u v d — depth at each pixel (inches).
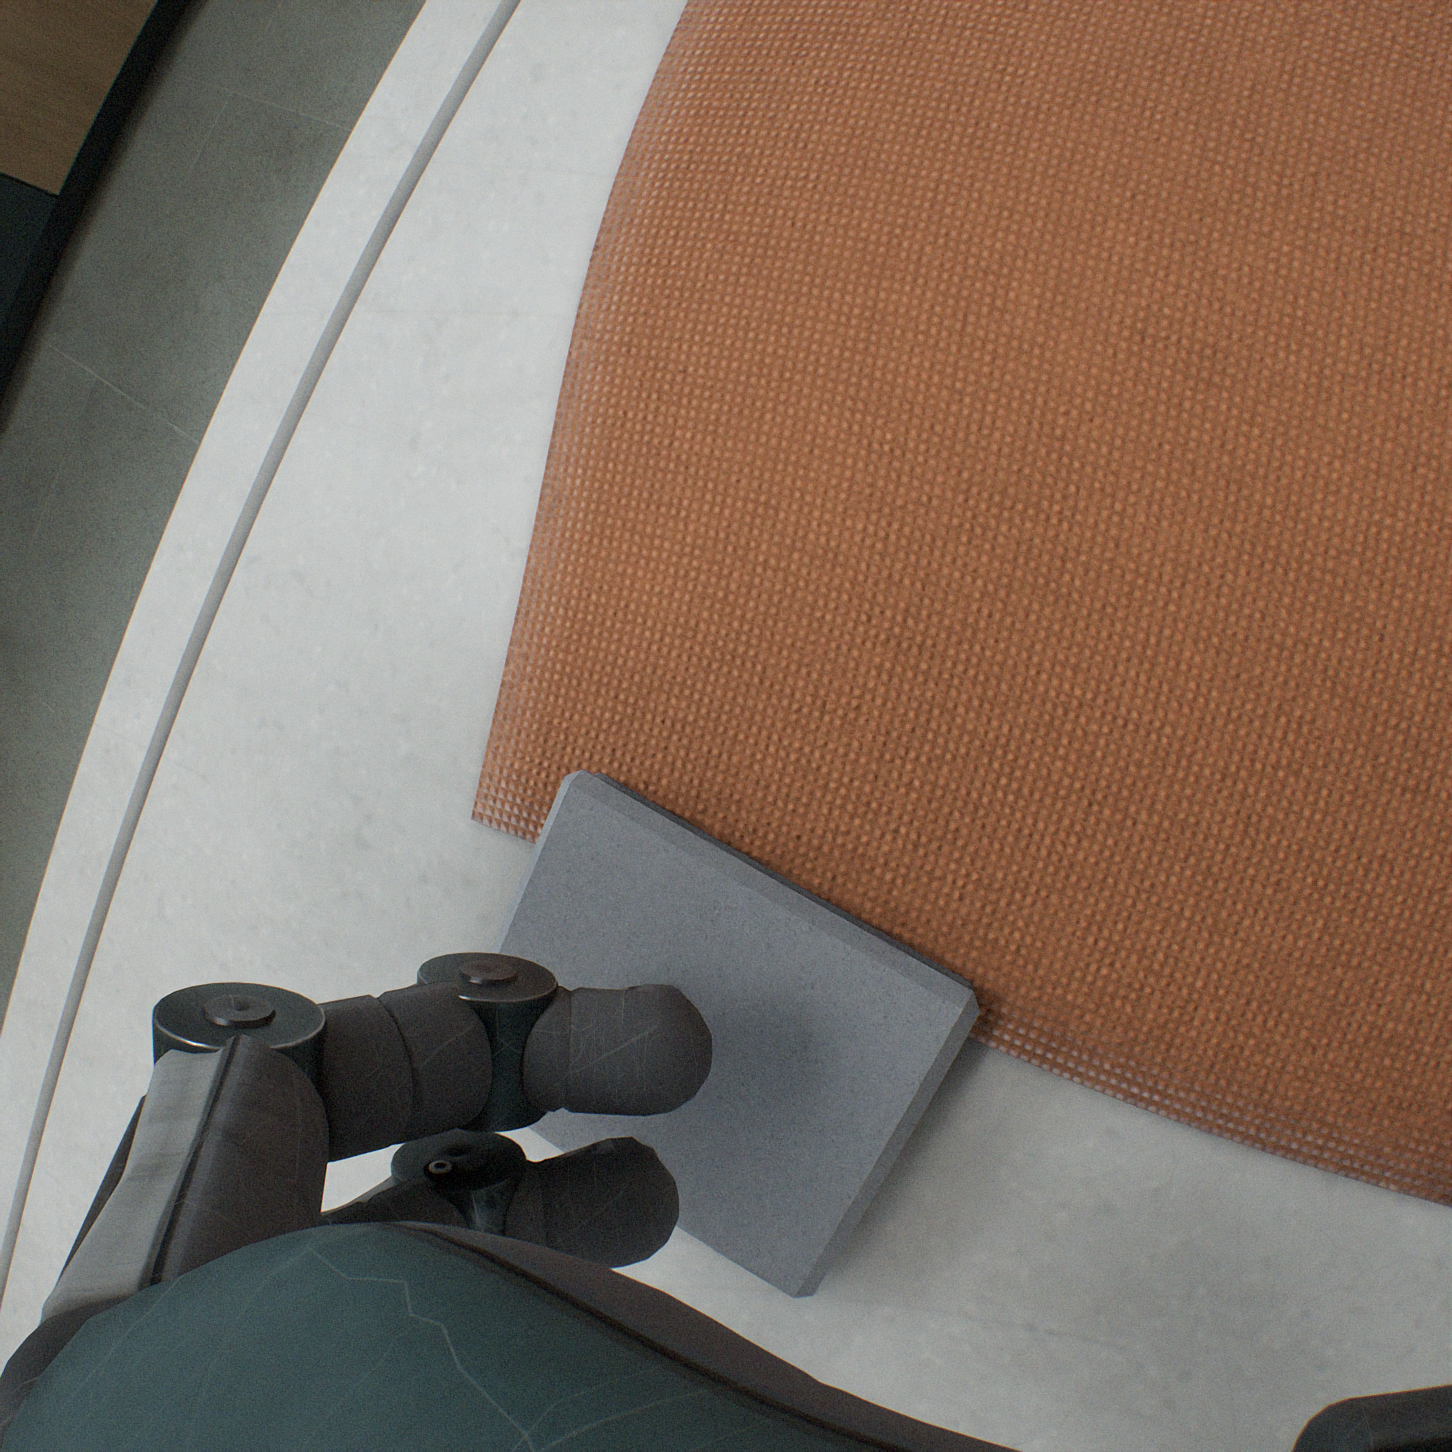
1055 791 5.76
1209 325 5.45
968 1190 5.96
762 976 5.92
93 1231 2.66
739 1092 5.98
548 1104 4.75
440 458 7.06
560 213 6.78
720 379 6.36
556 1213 4.61
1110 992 5.66
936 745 5.97
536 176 6.84
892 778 6.05
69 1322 2.14
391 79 7.25
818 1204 5.84
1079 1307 5.73
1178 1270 5.55
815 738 6.19
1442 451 5.04
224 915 7.72
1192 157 5.44
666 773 6.49
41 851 55.95
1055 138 5.69
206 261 51.79
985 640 5.88
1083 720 5.71
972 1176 5.95
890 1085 5.70
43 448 56.00
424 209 7.13
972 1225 5.95
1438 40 4.91
